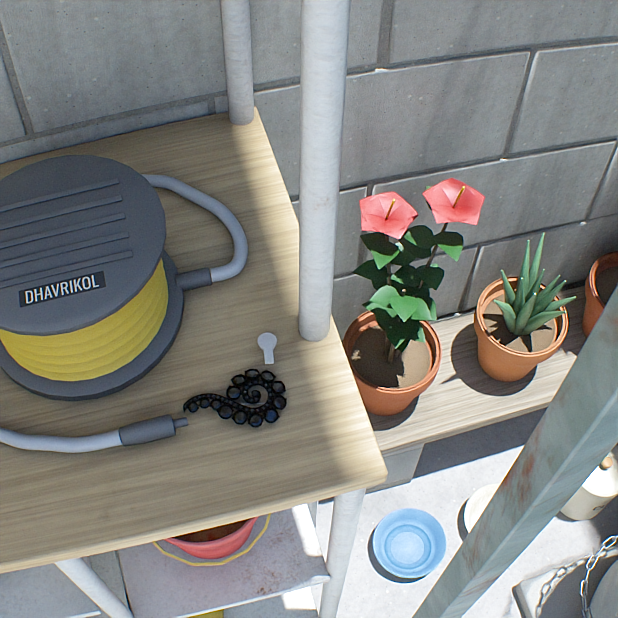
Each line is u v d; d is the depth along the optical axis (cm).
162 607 93.4
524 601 131.4
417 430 128.9
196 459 66.0
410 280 106.1
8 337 64.9
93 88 80.1
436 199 95.1
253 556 97.3
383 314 107.6
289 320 73.4
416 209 113.9
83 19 72.6
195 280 73.8
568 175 117.1
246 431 67.5
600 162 116.6
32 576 84.1
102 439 65.1
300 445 66.9
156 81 82.0
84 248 63.0
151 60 79.5
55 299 60.3
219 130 86.4
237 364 70.9
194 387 69.6
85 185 66.6
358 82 90.4
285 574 96.1
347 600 134.8
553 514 62.1
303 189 56.0
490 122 102.4
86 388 67.7
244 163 83.7
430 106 96.9
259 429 67.6
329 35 44.0
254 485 64.9
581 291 144.0
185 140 85.5
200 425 67.7
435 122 99.7
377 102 94.0
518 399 132.0
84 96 80.6
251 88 83.4
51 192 66.2
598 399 44.2
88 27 73.6
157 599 93.9
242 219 79.6
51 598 82.9
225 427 67.6
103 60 77.5
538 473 55.1
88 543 61.8
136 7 73.4
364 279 125.3
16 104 78.7
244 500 64.2
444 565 138.3
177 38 78.1
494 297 129.8
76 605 82.6
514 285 129.9
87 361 66.9
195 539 97.9
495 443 151.2
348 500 72.3
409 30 85.6
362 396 125.5
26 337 63.1
